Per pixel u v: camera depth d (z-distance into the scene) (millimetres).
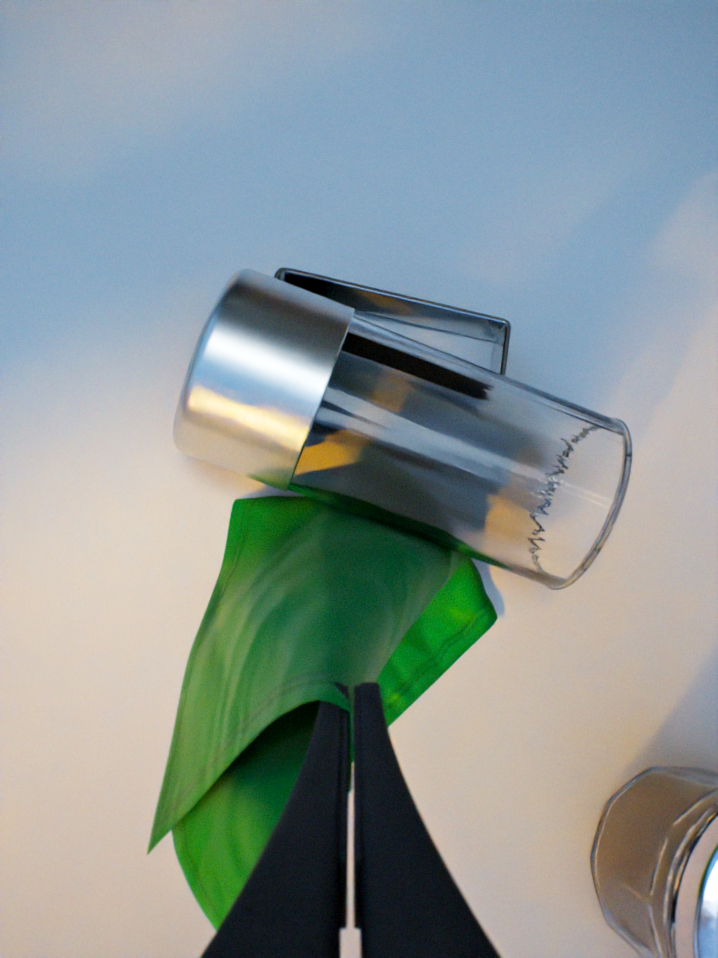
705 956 211
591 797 296
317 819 118
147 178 312
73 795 266
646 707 306
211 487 293
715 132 363
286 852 113
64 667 273
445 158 337
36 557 278
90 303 298
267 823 156
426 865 111
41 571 278
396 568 227
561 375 327
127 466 289
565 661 304
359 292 303
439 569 258
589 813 295
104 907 261
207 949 100
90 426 290
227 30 330
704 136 362
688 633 315
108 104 315
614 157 351
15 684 269
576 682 303
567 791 295
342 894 117
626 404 329
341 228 322
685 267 347
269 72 330
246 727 168
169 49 324
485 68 348
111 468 288
